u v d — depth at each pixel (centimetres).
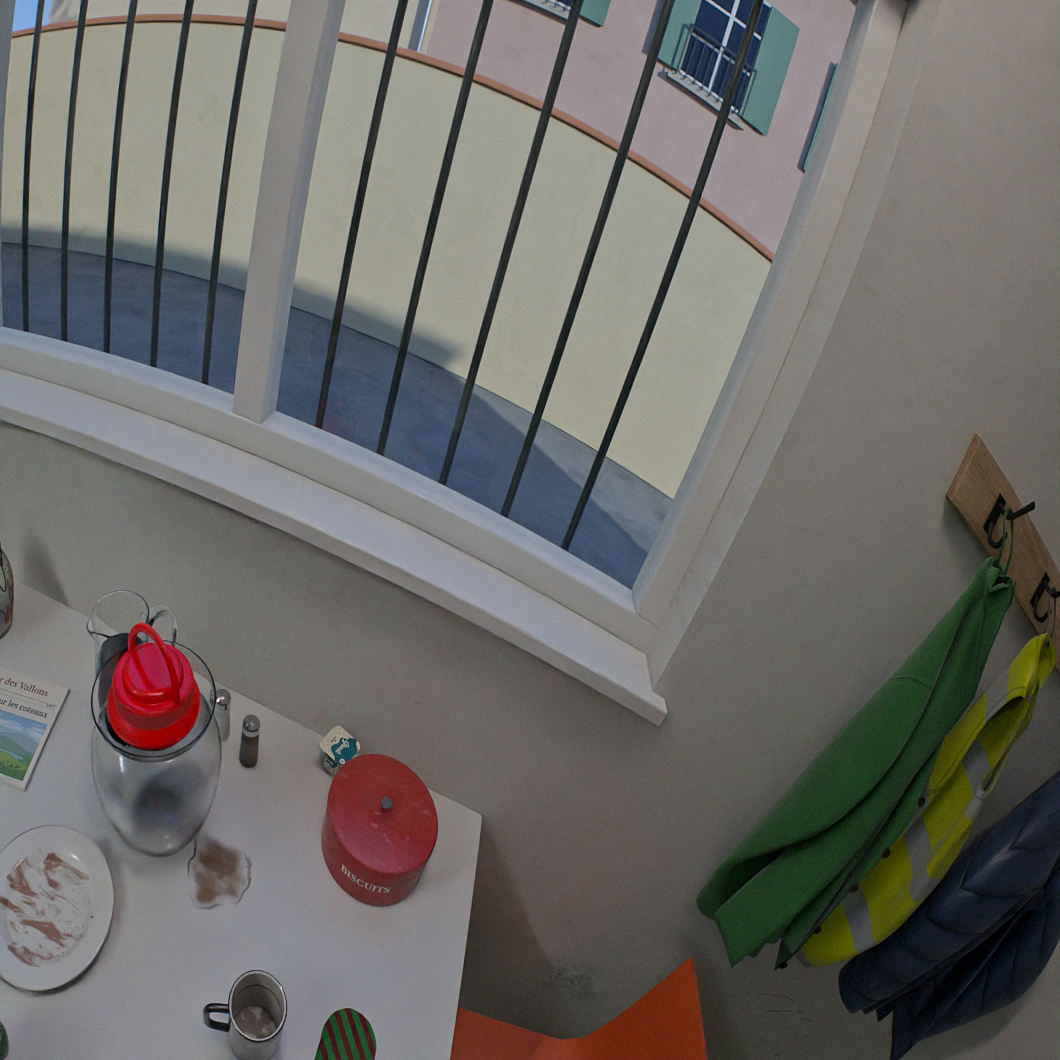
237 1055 72.9
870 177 39.6
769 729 84.1
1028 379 36.8
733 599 74.8
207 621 104.5
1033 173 22.1
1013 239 28.9
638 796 99.9
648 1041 100.2
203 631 106.1
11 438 91.4
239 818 96.3
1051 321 30.2
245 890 89.2
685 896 110.6
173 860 88.1
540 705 95.3
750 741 86.5
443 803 111.4
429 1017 86.0
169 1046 72.2
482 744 103.3
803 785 79.8
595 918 121.5
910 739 61.6
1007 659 58.6
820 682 76.4
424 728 104.9
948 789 67.9
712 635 79.0
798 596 70.7
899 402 50.4
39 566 107.9
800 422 58.3
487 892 125.8
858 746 69.0
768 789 90.4
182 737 73.6
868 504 59.5
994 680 61.6
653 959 124.6
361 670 101.5
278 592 96.9
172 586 102.0
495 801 110.1
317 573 92.8
